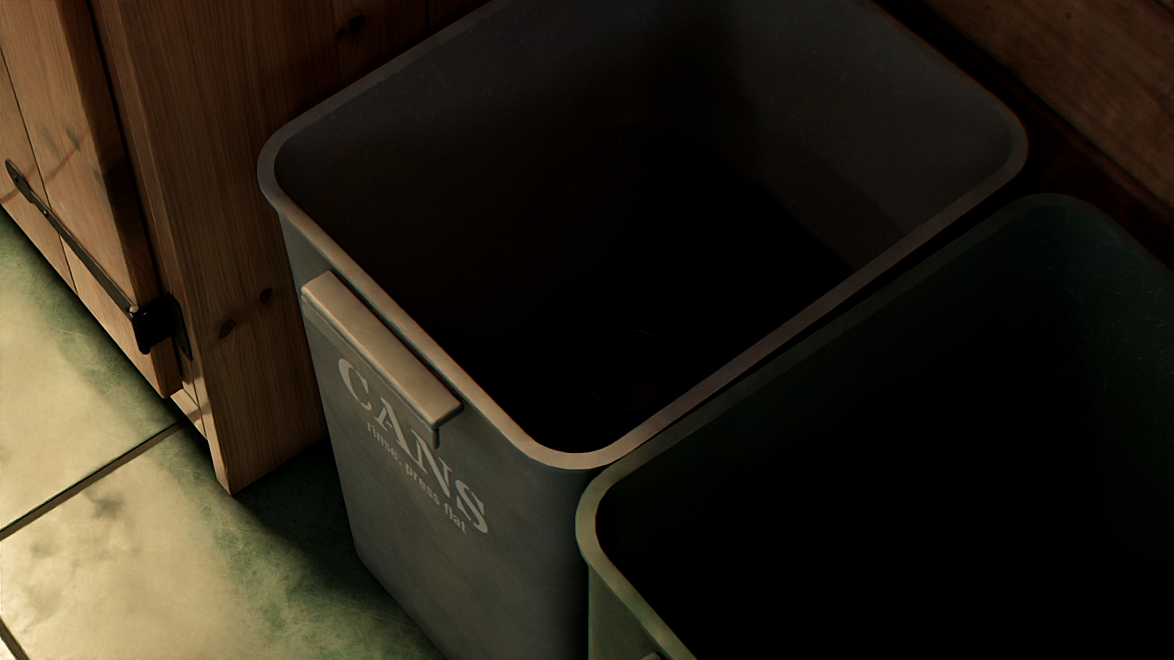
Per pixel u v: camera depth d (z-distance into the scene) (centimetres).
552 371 149.5
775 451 104.3
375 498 132.2
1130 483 107.2
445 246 128.3
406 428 115.6
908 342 103.5
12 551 154.6
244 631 147.3
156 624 149.0
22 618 151.4
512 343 142.8
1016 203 99.7
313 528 150.6
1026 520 119.4
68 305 165.7
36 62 119.7
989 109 103.2
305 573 148.8
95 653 148.8
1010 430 115.9
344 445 130.9
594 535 94.8
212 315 132.8
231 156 120.6
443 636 139.1
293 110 120.4
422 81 114.0
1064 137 105.1
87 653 148.9
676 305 148.8
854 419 107.3
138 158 119.7
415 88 114.1
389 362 104.7
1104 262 99.3
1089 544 114.2
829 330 98.0
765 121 124.1
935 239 102.4
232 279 130.9
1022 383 112.1
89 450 158.0
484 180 125.2
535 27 116.2
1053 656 124.4
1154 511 106.3
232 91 115.9
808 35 114.5
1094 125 102.0
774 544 114.9
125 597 150.7
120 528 153.8
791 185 125.7
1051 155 107.1
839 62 113.3
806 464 108.3
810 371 99.0
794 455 106.3
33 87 124.2
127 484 155.7
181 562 151.3
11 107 133.2
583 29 119.1
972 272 101.4
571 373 151.6
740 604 119.4
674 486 100.3
